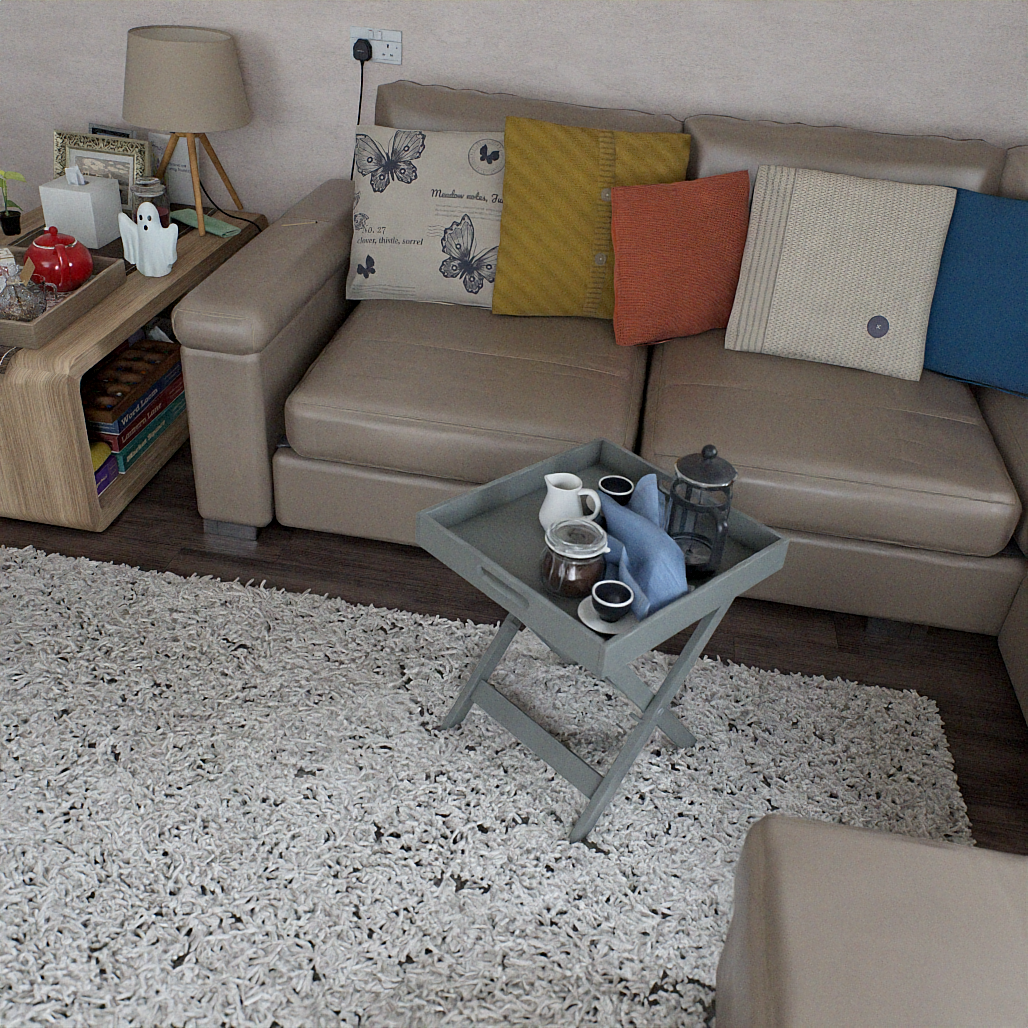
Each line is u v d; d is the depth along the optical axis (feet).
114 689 6.423
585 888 5.474
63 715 6.207
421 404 7.175
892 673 7.224
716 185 7.952
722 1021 4.550
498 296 8.275
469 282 8.352
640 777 6.174
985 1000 3.589
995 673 7.305
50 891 5.216
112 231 9.108
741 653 7.288
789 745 6.458
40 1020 4.663
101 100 9.975
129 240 8.406
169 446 8.816
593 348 8.055
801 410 7.423
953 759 6.448
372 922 5.205
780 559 5.606
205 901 5.210
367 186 8.327
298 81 9.575
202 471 7.628
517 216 8.025
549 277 8.167
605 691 6.760
